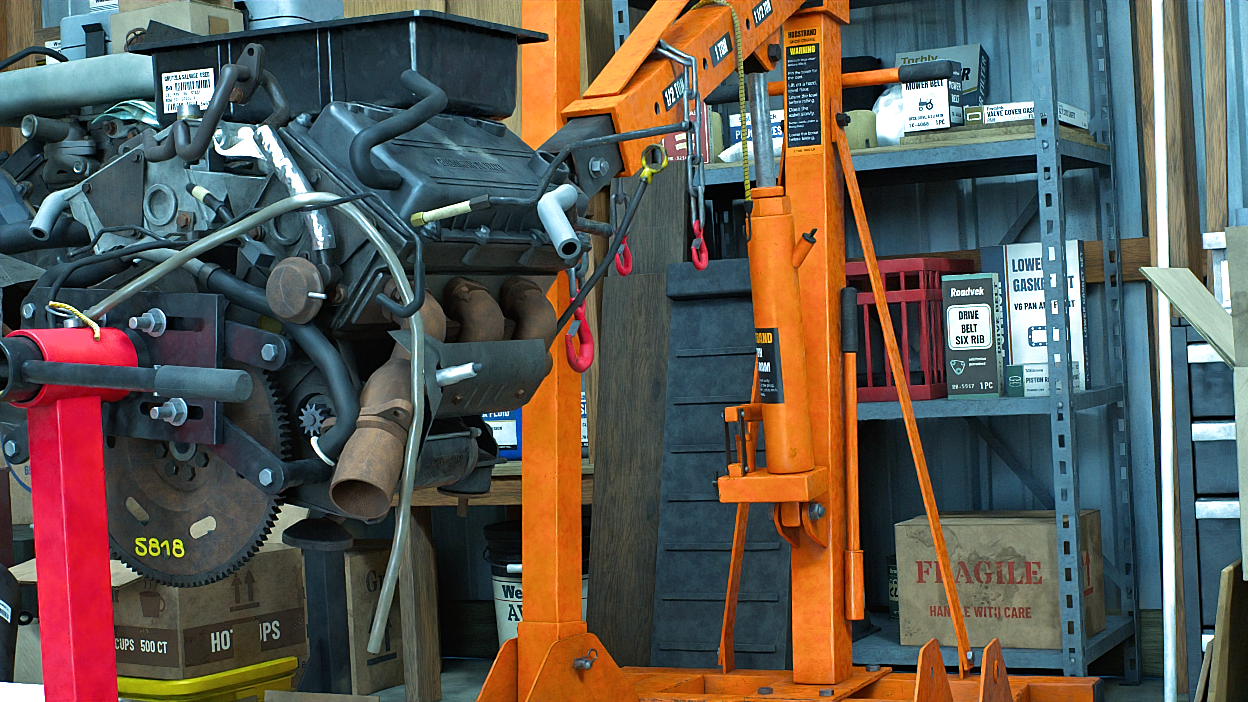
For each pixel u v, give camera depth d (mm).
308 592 3381
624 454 3932
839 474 3257
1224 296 3370
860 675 3275
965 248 4325
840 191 3326
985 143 3732
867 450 4431
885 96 4160
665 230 4003
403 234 1946
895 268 3900
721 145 4203
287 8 3047
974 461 4325
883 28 4383
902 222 4377
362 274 1958
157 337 1989
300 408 2032
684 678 3389
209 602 2538
